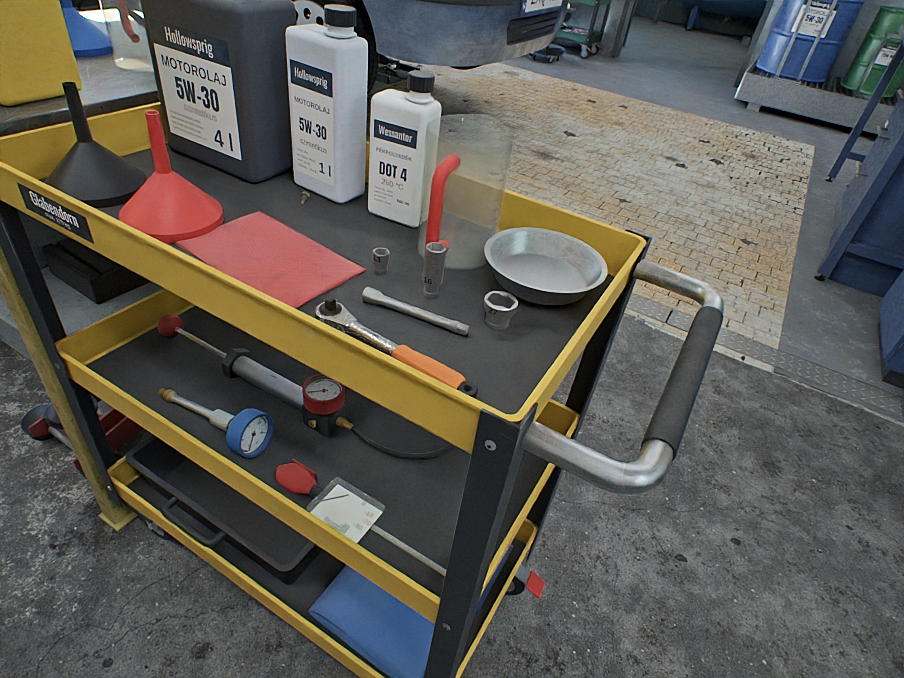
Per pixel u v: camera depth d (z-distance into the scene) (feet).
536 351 1.971
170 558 3.872
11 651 3.324
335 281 2.139
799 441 5.512
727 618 4.005
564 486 4.745
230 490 3.765
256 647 3.502
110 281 3.492
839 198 10.544
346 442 2.885
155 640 3.467
